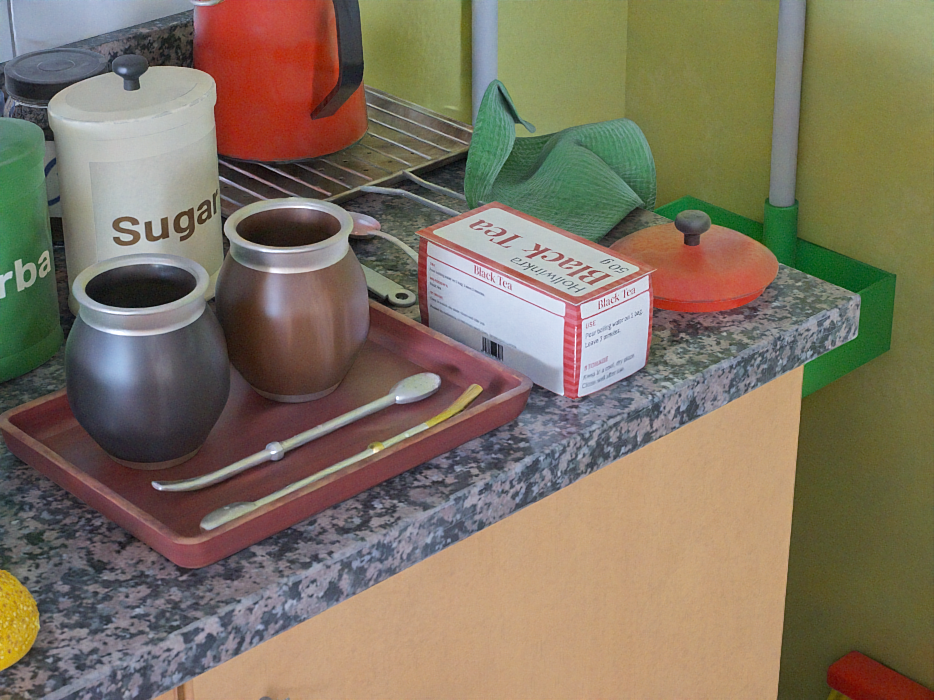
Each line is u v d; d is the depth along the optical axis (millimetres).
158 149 1219
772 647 1421
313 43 1411
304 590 1033
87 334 1069
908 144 1803
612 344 1179
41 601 1007
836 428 1973
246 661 1063
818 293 1297
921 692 1973
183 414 1075
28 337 1200
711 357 1223
